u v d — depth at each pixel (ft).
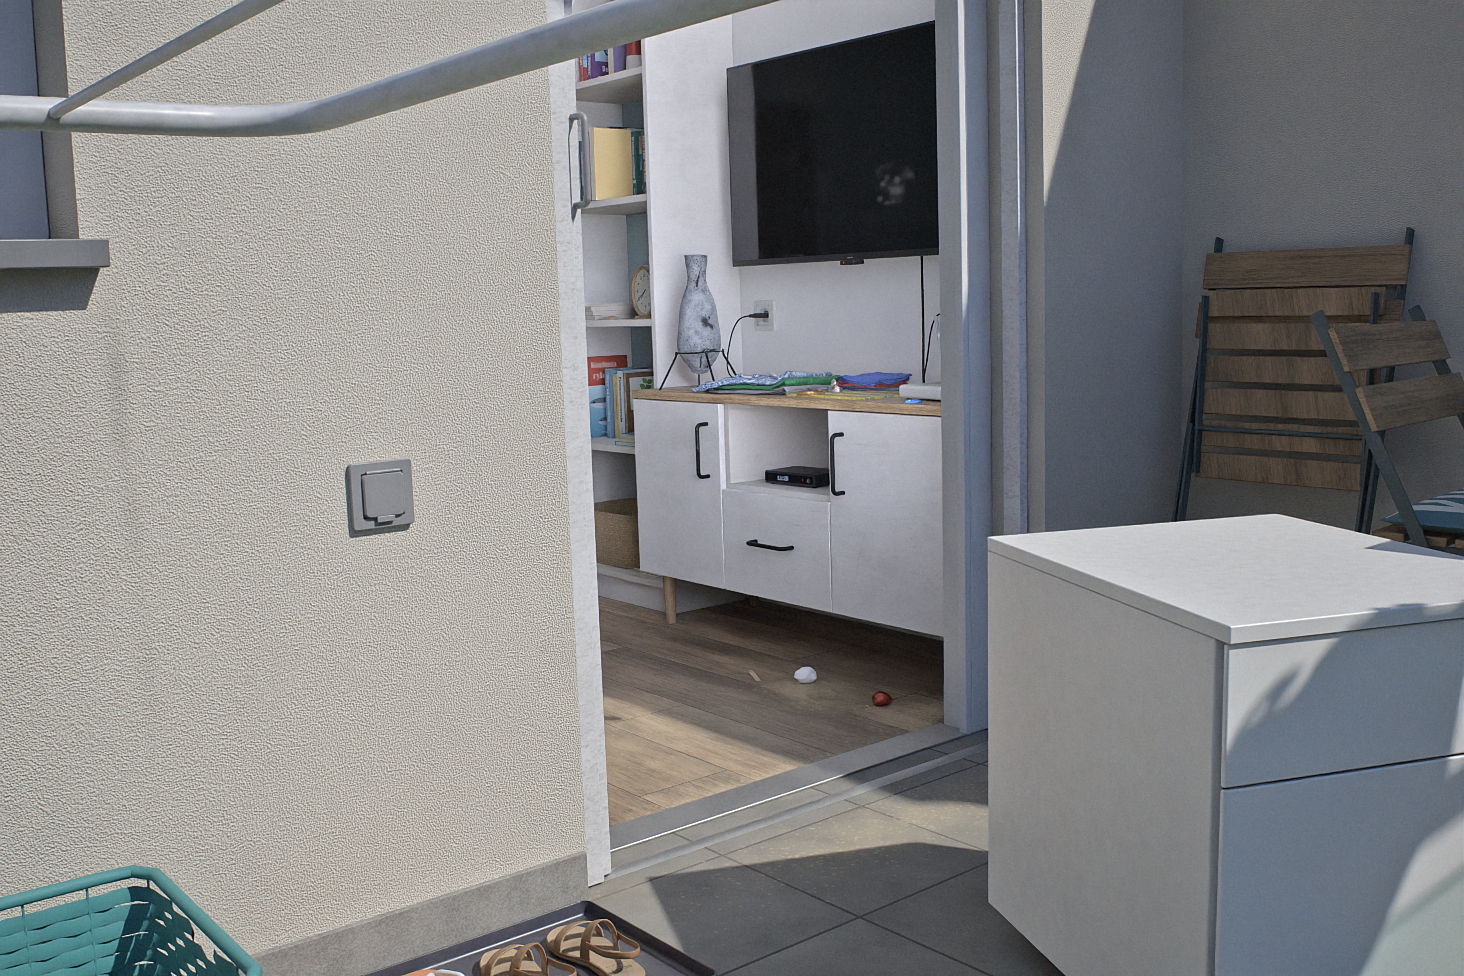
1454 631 4.340
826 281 11.741
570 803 6.356
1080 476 8.582
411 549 5.738
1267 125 8.517
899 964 5.756
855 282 11.476
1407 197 7.897
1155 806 4.584
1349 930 4.386
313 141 5.319
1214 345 8.646
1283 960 4.335
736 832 7.246
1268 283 8.458
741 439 11.096
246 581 5.303
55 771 4.907
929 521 9.339
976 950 5.854
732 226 12.020
